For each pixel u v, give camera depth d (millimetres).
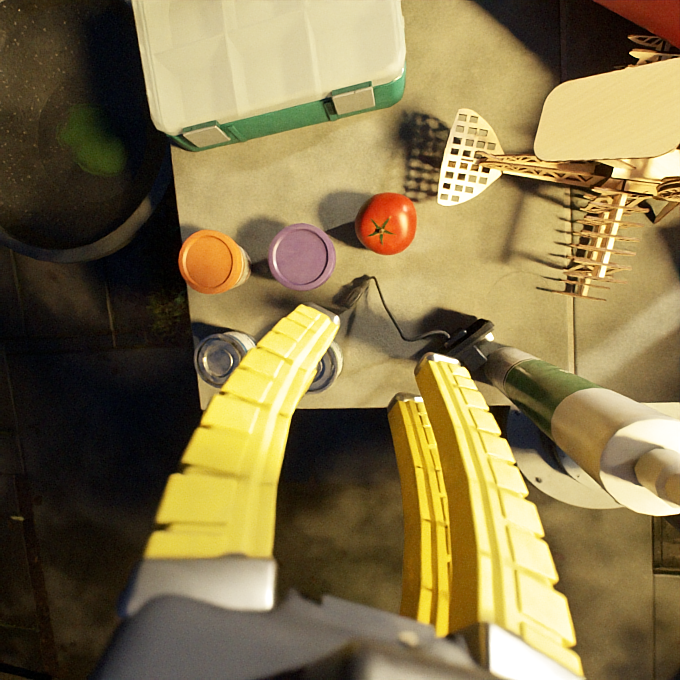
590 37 318
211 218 403
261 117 340
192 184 403
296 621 58
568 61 323
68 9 545
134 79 563
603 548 1116
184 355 1329
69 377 1438
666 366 332
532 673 64
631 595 1114
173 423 1367
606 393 183
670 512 149
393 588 1263
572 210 335
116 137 590
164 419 1373
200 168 400
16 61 581
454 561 90
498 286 353
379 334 380
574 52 321
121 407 1405
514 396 267
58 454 1488
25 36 568
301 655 53
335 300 386
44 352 1455
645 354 334
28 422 1502
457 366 150
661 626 1107
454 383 139
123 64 562
